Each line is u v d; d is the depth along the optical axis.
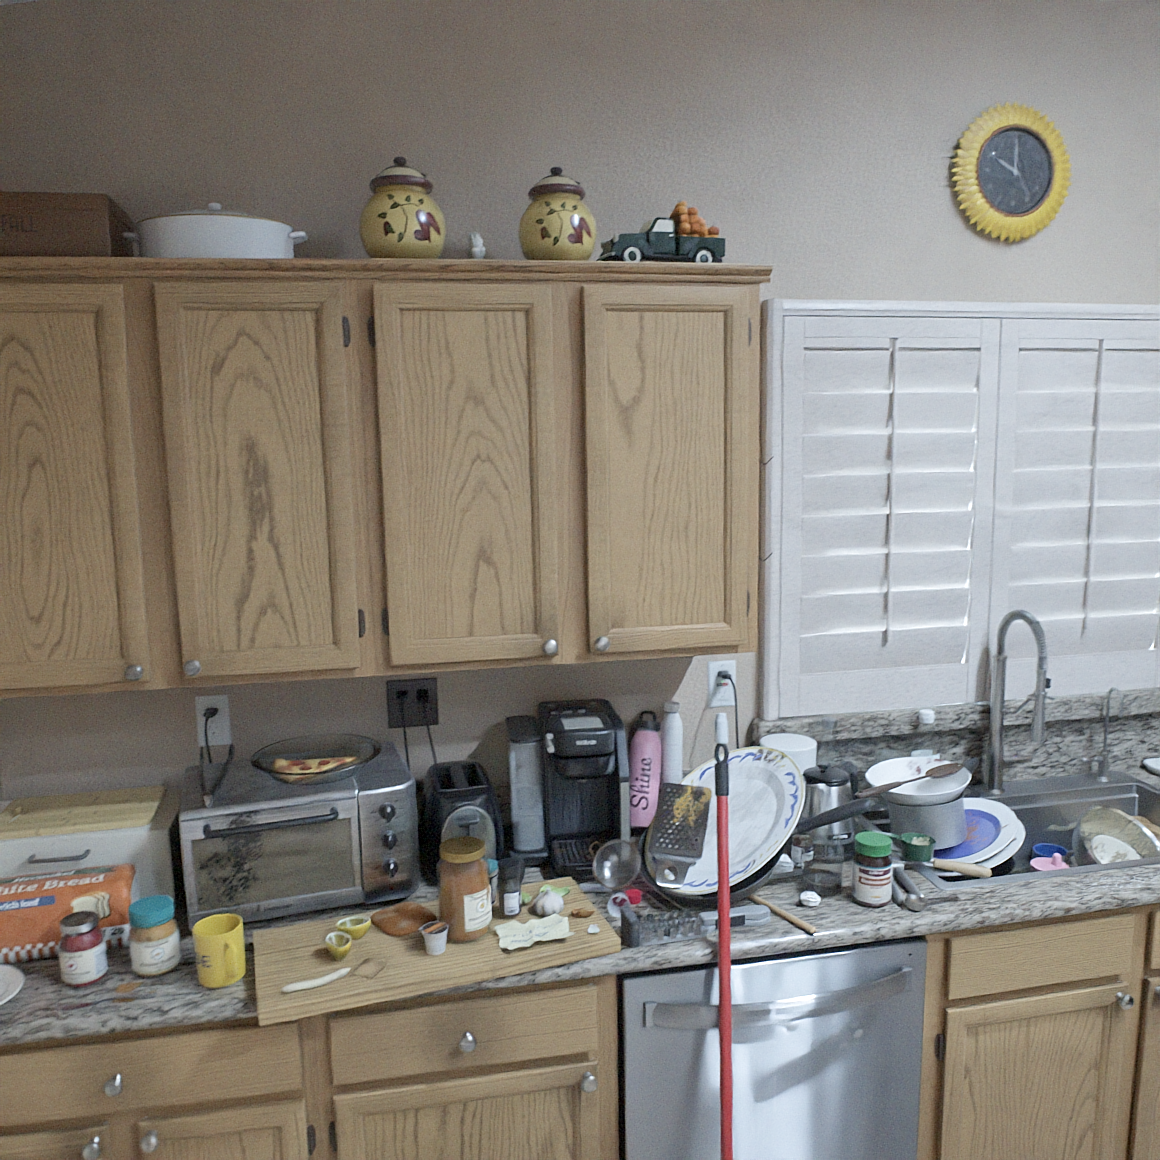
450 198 2.081
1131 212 2.389
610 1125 1.788
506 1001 1.689
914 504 2.367
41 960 1.722
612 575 1.941
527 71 2.074
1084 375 2.399
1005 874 2.188
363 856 1.867
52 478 1.720
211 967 1.620
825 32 2.182
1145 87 2.349
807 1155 1.852
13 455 1.702
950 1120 1.908
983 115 2.256
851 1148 1.869
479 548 1.883
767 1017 1.726
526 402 1.860
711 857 1.949
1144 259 2.414
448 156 2.068
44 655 1.760
